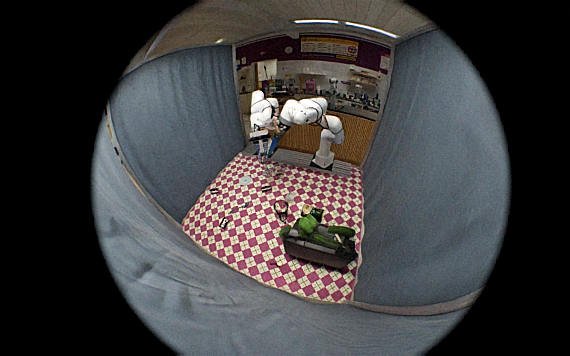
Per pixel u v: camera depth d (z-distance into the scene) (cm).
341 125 65.5
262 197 85.0
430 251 17.0
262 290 32.2
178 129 50.5
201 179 81.7
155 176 41.6
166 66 19.1
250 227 70.0
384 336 6.3
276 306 17.7
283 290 47.7
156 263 6.2
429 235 19.6
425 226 22.8
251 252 60.1
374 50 190.0
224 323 5.0
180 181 61.2
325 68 287.1
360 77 274.6
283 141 249.2
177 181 58.7
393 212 41.6
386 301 22.9
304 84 344.7
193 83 45.1
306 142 236.0
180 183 61.5
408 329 5.1
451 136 14.8
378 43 165.2
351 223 73.6
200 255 33.2
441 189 19.0
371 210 65.3
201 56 36.6
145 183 34.7
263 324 8.1
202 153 75.7
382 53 186.4
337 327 13.5
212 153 86.8
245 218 73.7
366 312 23.0
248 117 416.1
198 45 26.7
